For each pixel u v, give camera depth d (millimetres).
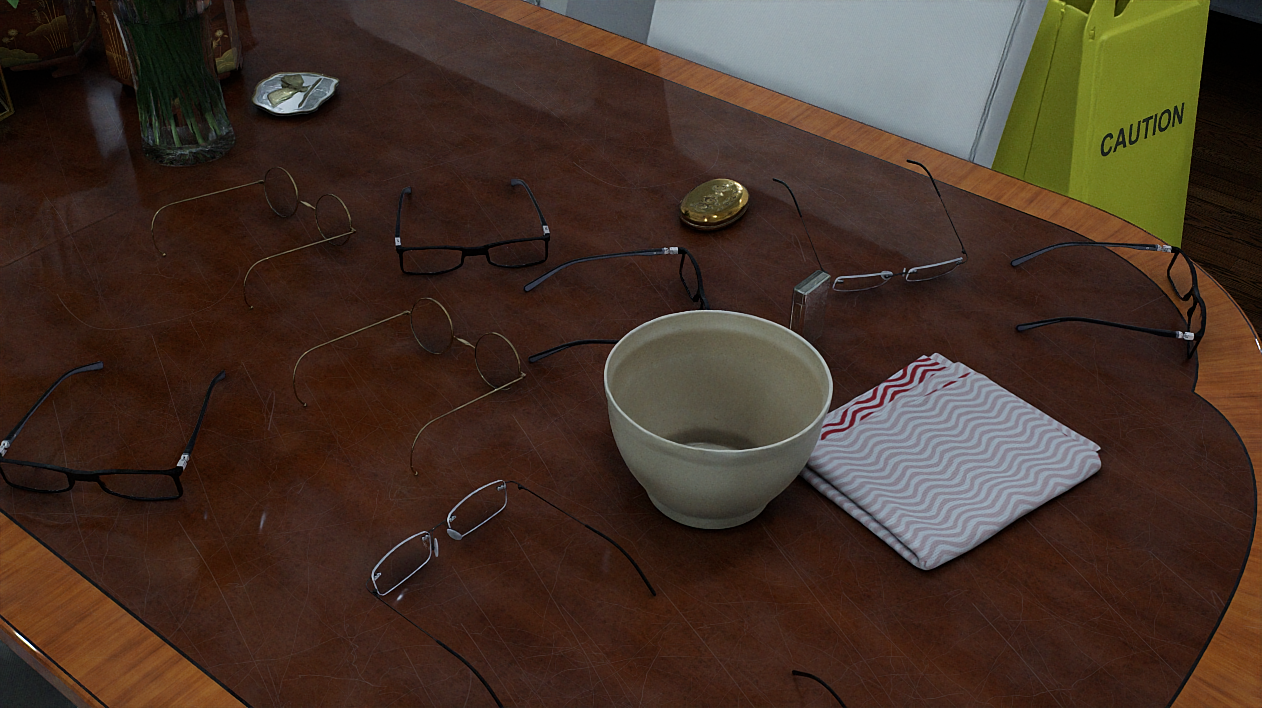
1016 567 960
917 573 953
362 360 1128
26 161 1369
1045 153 1731
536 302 1199
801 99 1560
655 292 1215
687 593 934
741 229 1301
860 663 889
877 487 1006
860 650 898
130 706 849
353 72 1542
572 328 1170
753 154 1416
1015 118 1751
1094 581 952
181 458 988
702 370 1038
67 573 935
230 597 921
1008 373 1135
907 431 1060
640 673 878
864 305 1207
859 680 878
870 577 949
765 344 1015
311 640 894
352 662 880
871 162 1408
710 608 923
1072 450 1041
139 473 969
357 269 1233
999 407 1086
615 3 2918
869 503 982
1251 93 3222
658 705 859
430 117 1462
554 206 1326
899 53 1469
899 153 1425
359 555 954
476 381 1110
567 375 1119
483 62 1570
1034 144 1745
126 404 1077
